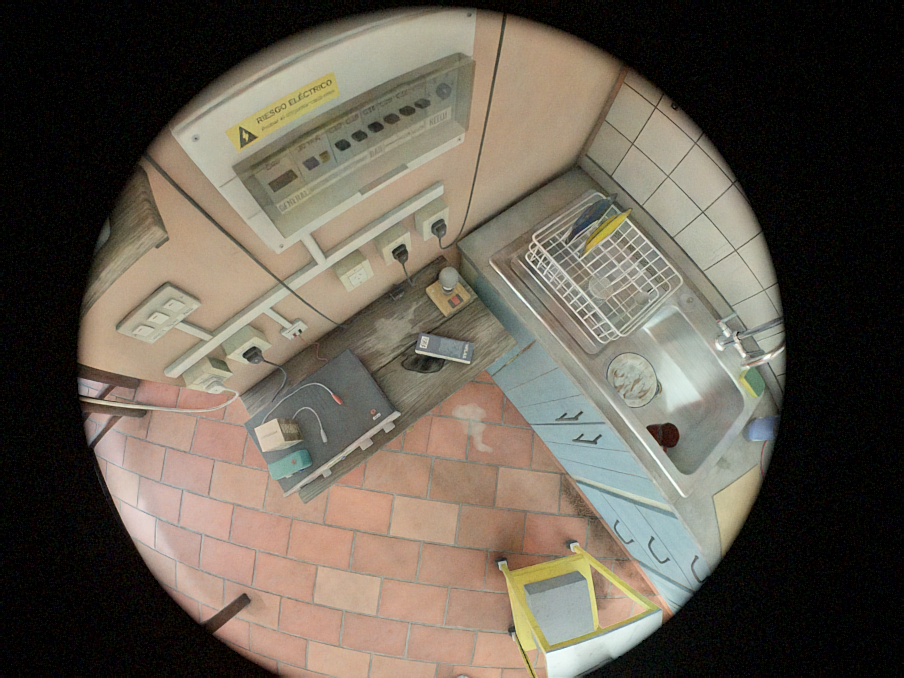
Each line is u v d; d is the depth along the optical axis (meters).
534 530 1.605
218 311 0.583
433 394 0.924
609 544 1.579
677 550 0.950
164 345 0.549
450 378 0.934
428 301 0.990
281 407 0.819
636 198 0.953
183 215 0.382
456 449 1.704
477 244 0.978
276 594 1.532
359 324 0.974
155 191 0.325
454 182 0.735
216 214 0.417
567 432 1.228
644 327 1.087
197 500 1.639
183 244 0.418
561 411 1.146
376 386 0.840
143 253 0.265
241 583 1.541
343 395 0.825
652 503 0.975
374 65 0.300
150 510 1.618
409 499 1.647
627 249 0.979
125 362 0.504
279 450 0.794
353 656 1.454
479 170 0.755
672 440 0.948
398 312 0.982
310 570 1.563
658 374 1.052
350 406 0.818
